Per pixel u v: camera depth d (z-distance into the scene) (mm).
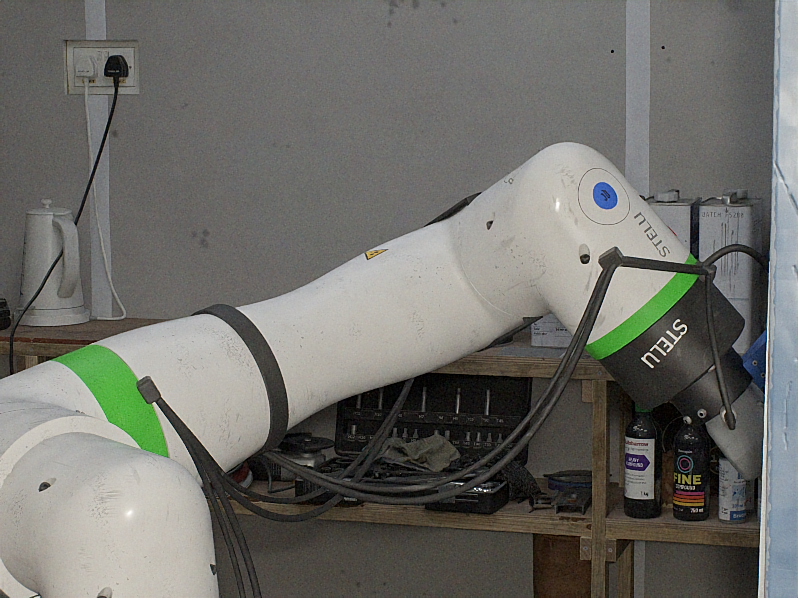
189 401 1370
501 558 4353
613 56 4147
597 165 1439
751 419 1435
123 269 4523
